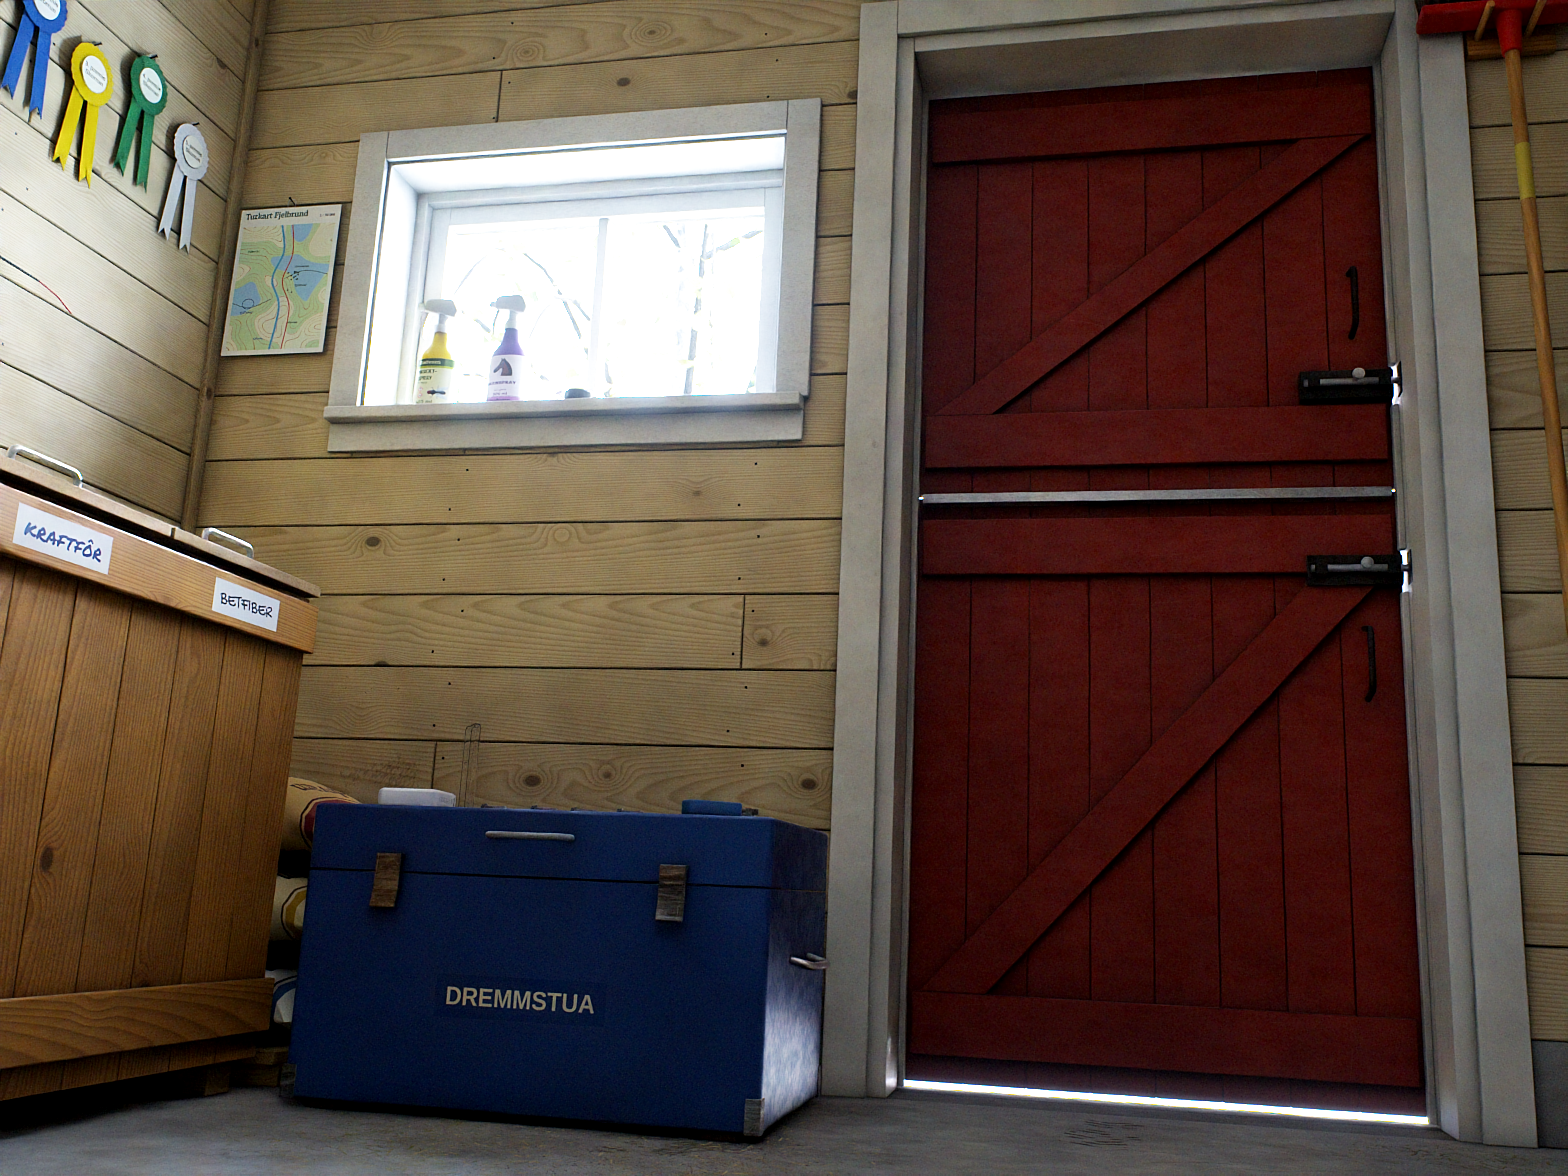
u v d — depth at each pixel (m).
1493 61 2.587
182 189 2.917
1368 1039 2.406
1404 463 2.584
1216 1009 2.466
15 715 1.713
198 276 2.968
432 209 3.173
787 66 2.892
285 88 3.148
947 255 2.909
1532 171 2.430
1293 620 2.587
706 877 1.996
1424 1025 2.391
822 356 2.733
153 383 2.825
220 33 3.046
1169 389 2.750
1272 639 2.587
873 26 2.850
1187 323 2.772
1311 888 2.496
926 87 2.961
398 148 3.027
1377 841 2.491
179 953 2.019
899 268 2.739
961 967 2.572
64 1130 1.791
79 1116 1.896
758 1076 1.922
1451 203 2.526
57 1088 1.780
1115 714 2.633
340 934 2.090
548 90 2.999
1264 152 2.817
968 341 2.858
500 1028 2.009
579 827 2.051
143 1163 1.613
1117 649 2.659
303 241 3.027
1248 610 2.625
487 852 2.071
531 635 2.729
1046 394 2.799
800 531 2.662
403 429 2.873
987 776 2.657
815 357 2.735
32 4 2.482
